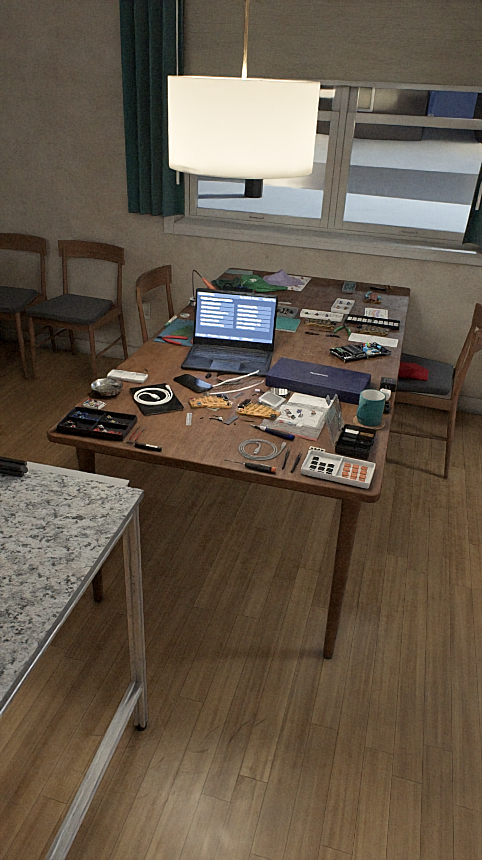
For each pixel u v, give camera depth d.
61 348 4.376
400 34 3.097
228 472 1.788
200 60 3.393
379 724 1.943
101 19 3.348
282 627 2.267
